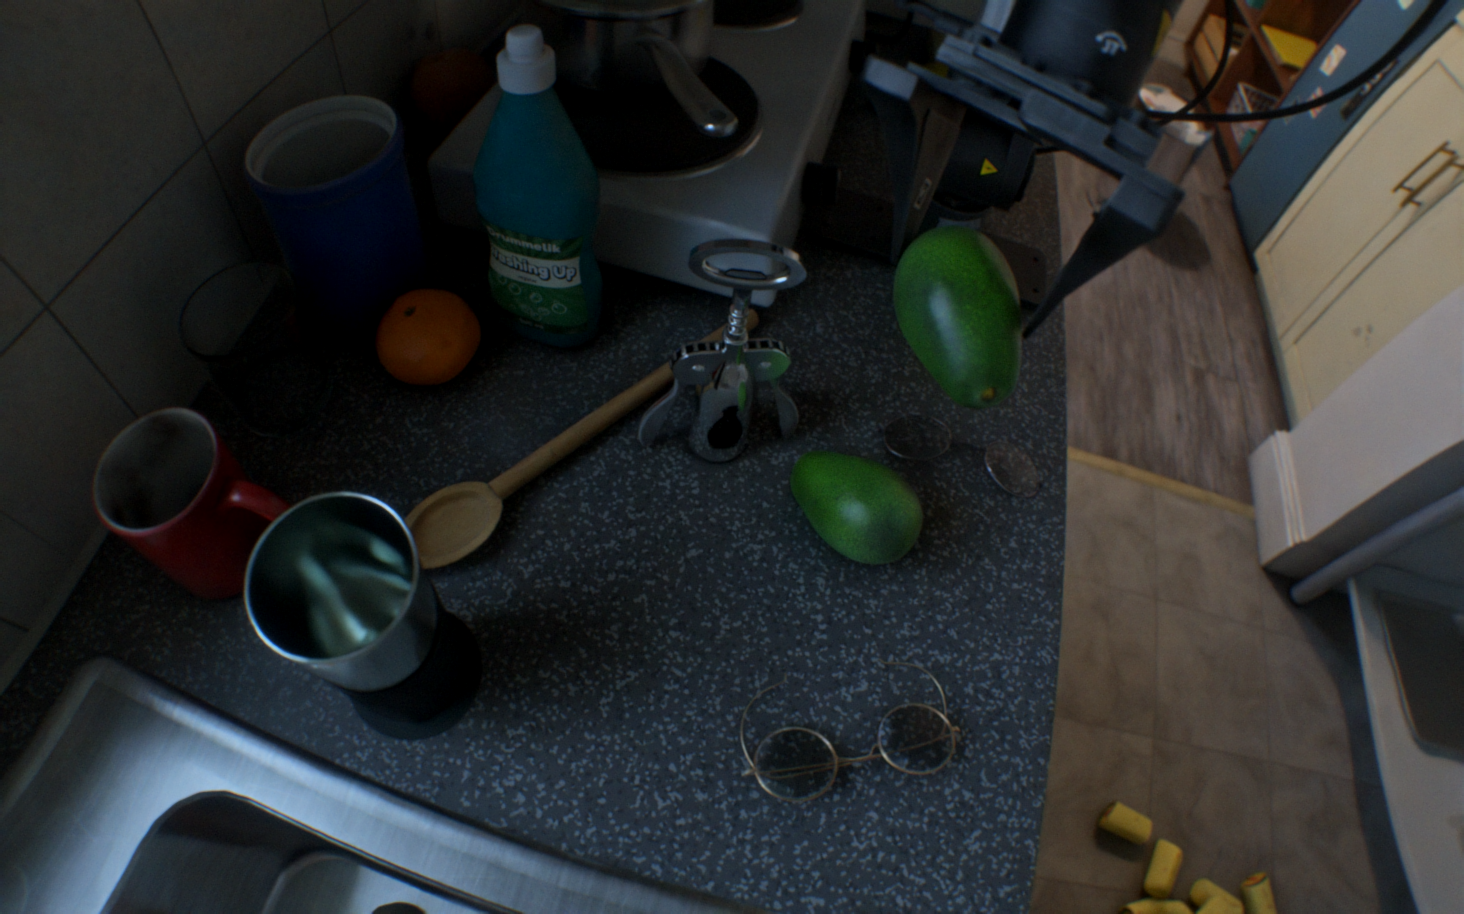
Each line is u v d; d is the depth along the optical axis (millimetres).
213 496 352
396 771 374
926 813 389
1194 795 1266
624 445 494
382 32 564
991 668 436
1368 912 1162
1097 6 222
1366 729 1355
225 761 360
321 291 474
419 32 617
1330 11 2121
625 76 540
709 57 602
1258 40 2193
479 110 553
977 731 415
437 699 373
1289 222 1876
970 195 516
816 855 373
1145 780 1280
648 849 368
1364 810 1262
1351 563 1338
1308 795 1272
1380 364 1299
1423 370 1184
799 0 693
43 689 365
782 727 402
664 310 557
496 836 360
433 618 329
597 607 435
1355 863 1206
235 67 421
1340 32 1760
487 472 474
